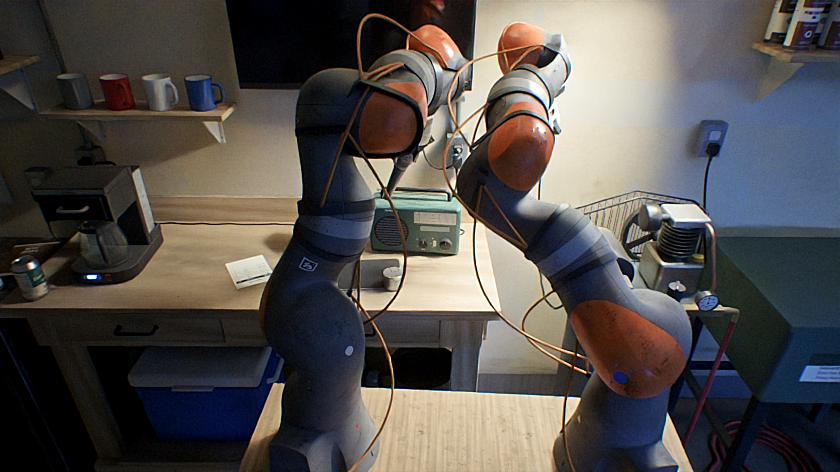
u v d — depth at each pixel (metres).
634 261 1.851
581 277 0.996
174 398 1.931
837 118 1.860
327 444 1.130
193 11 1.690
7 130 1.886
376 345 1.701
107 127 1.879
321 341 0.986
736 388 2.503
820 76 1.789
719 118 1.859
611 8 1.684
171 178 1.975
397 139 0.926
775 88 1.734
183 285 1.677
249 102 1.833
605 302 0.972
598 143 1.905
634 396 0.978
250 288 1.666
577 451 1.165
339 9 1.602
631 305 0.969
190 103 1.721
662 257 1.686
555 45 1.247
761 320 1.699
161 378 1.882
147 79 1.726
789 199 2.015
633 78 1.791
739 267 1.815
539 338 2.355
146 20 1.704
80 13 1.694
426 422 1.331
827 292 1.696
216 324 1.655
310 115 0.937
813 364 1.628
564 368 1.918
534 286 2.216
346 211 0.957
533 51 1.244
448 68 1.224
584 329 0.998
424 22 1.619
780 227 2.075
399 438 1.289
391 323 1.652
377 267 1.764
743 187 1.990
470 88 1.719
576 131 1.883
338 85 0.914
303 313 0.998
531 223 1.033
